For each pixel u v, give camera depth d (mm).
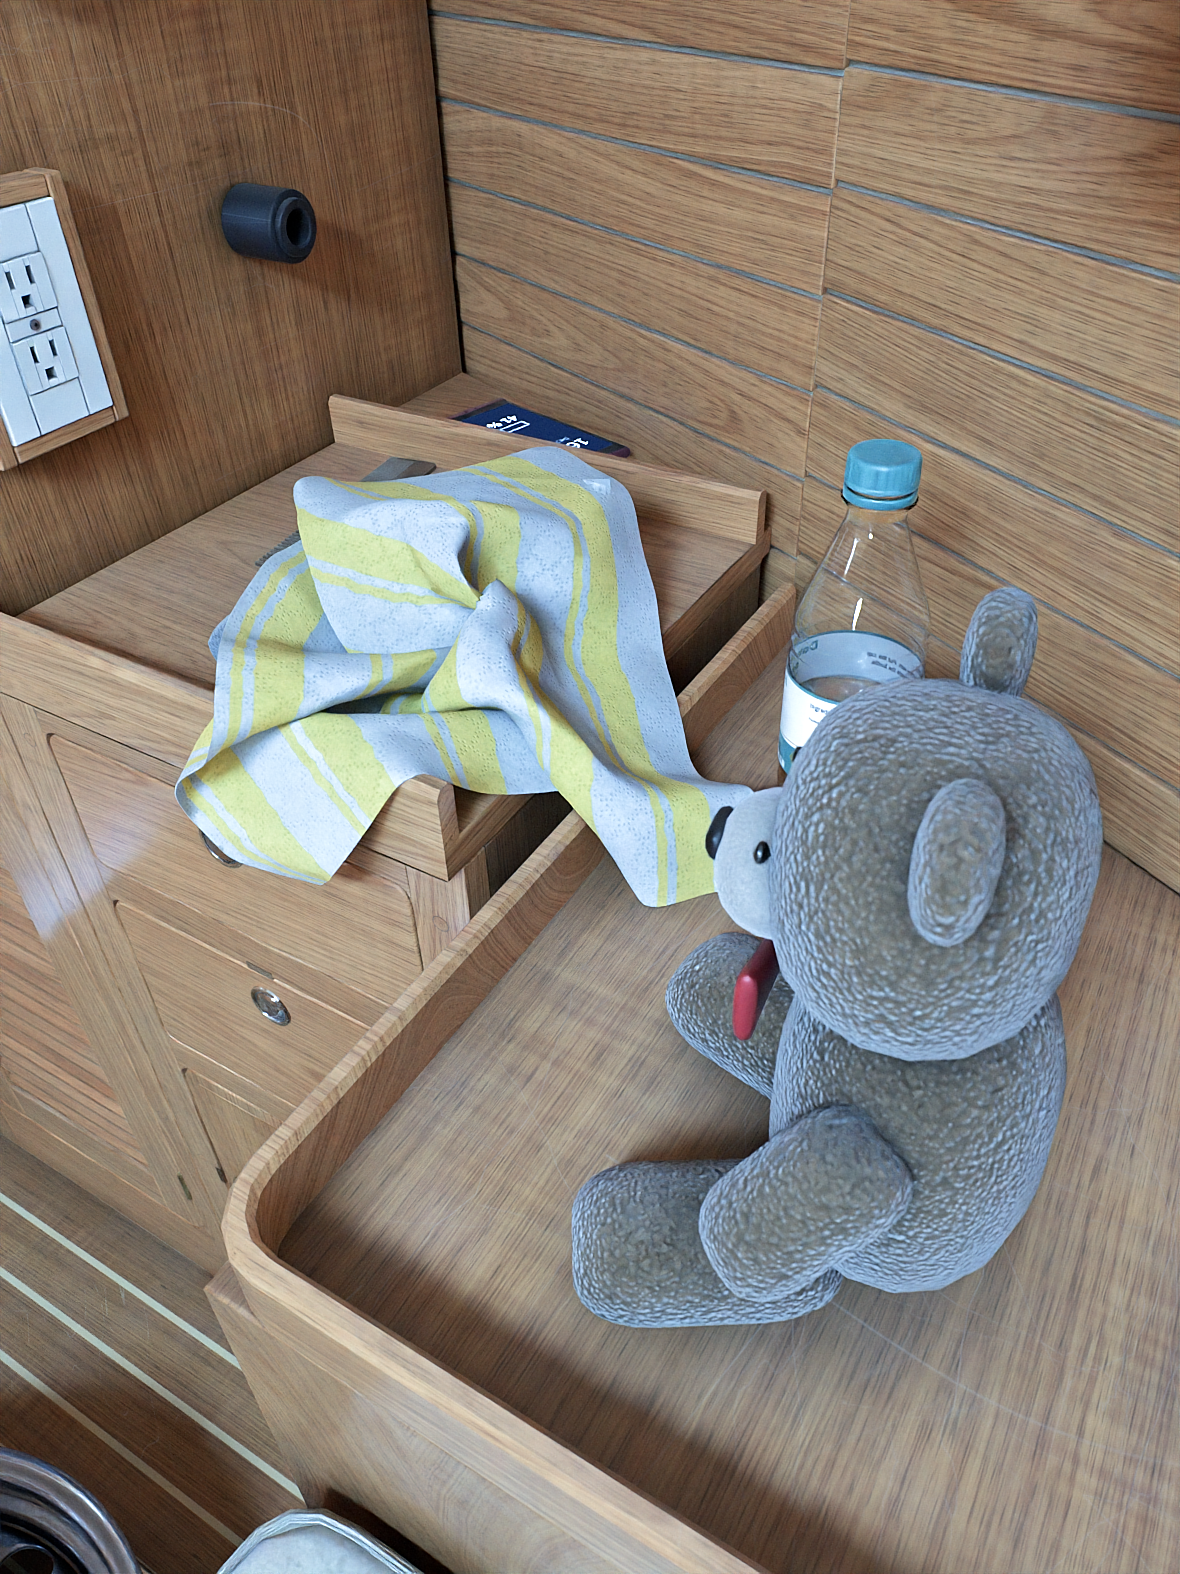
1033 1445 384
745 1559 328
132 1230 1255
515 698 547
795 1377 403
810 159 631
